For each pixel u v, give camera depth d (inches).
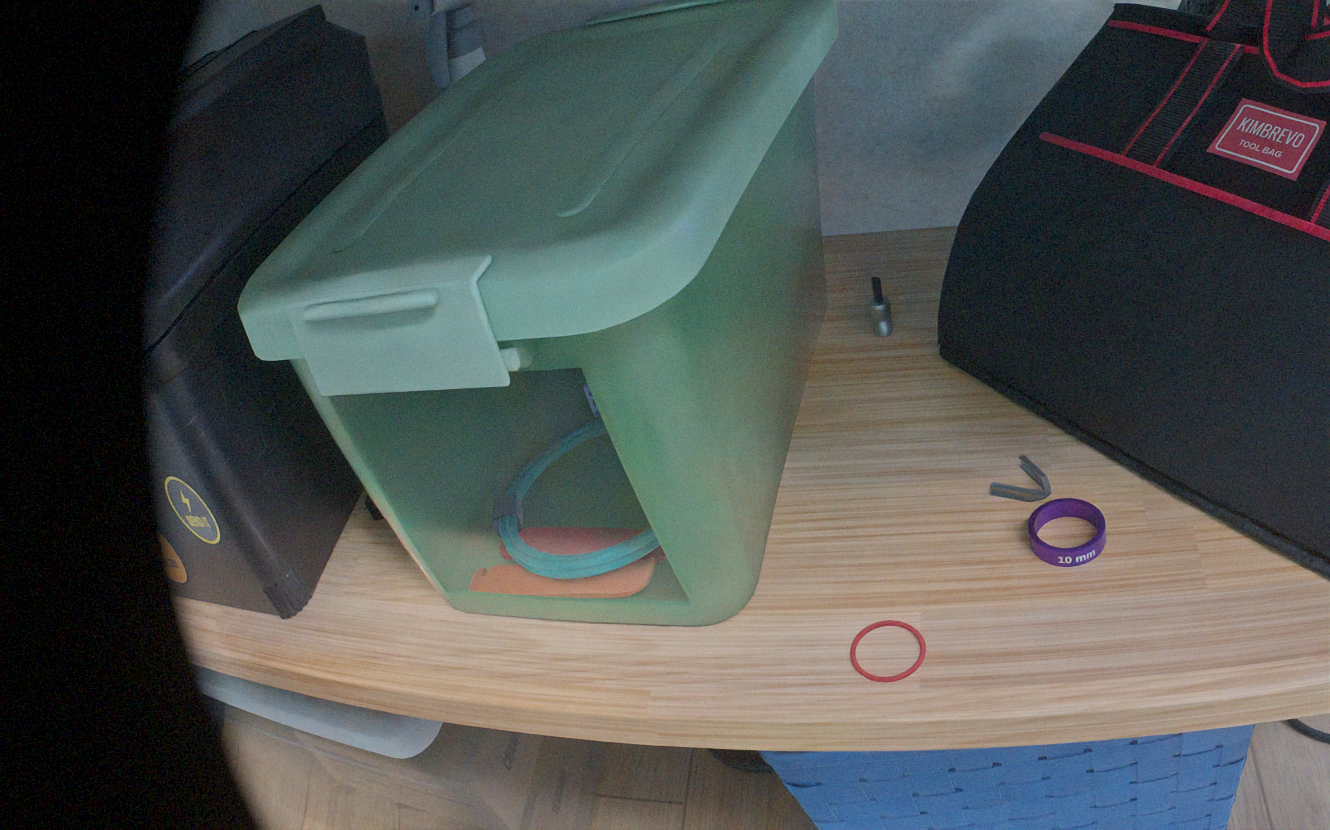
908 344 21.94
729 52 16.70
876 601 15.72
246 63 11.14
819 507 17.46
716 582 14.27
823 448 18.84
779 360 17.84
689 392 12.44
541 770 25.50
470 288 9.19
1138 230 18.14
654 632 14.50
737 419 14.80
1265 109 18.21
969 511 17.69
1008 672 14.75
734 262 14.56
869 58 27.32
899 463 18.64
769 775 30.54
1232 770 23.90
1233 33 19.41
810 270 20.68
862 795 20.47
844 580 16.04
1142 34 20.83
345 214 11.42
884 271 24.56
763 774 30.53
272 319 8.73
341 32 14.43
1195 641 15.50
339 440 10.89
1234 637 15.60
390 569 14.32
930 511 17.61
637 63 16.55
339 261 10.10
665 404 12.09
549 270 9.63
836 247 25.54
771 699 13.77
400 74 23.07
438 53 16.84
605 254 9.94
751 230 15.54
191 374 9.43
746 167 13.32
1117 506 18.02
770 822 28.90
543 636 13.93
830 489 17.89
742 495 14.94
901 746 14.20
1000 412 20.11
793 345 19.08
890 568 16.37
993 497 18.03
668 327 11.74
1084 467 18.86
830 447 18.88
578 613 14.10
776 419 17.54
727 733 13.51
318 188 13.88
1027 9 27.42
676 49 17.14
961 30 27.41
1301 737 33.93
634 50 17.34
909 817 21.63
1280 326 16.44
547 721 12.91
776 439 17.50
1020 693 14.43
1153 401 17.96
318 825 21.99
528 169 12.44
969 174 30.16
